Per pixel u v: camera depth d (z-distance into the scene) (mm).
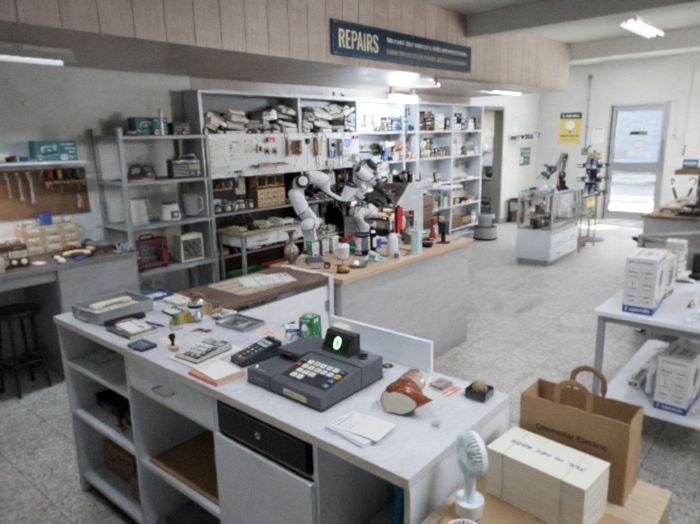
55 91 4295
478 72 6085
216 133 5183
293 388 1677
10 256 3708
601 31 6981
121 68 4489
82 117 4469
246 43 3704
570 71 10663
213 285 3108
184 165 4761
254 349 1998
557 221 7666
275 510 1669
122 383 2361
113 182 4425
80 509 2646
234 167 5357
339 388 1663
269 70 4768
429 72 5371
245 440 1714
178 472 2180
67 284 3889
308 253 3865
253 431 1676
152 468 2233
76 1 2875
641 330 4726
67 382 2640
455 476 1490
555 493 1291
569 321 5068
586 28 6740
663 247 5519
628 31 7047
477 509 1318
